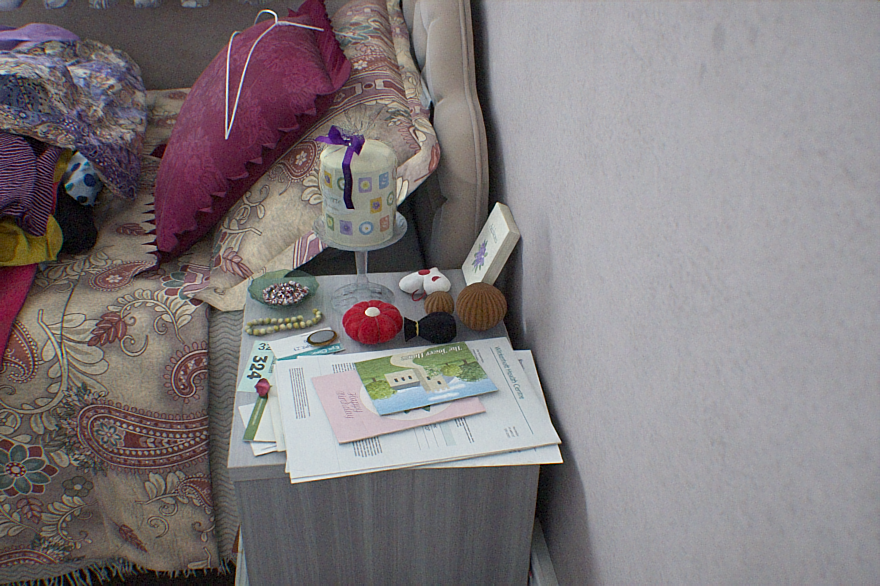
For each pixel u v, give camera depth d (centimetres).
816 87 44.5
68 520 143.0
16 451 134.6
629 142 72.5
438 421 97.9
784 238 48.4
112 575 161.2
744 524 55.2
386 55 146.6
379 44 148.9
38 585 152.2
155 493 141.4
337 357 107.9
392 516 99.7
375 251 152.3
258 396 101.8
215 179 138.2
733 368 55.6
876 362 40.7
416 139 127.4
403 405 99.4
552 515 106.8
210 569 162.9
